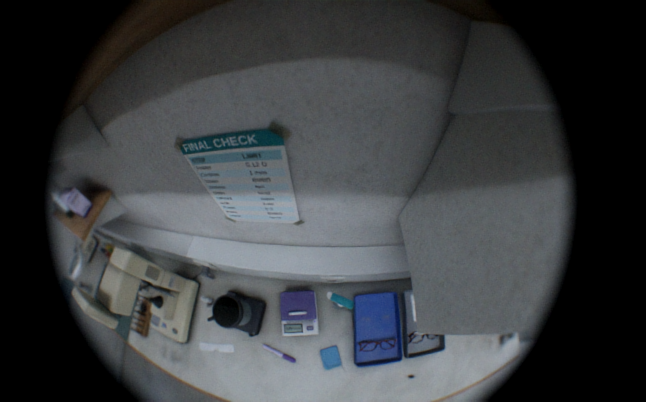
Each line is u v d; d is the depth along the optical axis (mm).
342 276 497
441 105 174
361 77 167
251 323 474
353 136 235
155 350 366
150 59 126
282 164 281
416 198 305
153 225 600
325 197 352
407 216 343
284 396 329
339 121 218
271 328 495
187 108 198
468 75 116
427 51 126
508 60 58
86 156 249
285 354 434
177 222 525
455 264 175
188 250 556
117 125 197
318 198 356
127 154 261
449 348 360
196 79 165
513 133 86
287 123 225
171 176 322
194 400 619
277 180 313
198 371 355
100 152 246
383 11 103
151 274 379
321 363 410
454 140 183
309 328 452
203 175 310
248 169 293
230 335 469
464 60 114
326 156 268
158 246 562
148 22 58
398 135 224
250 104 202
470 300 131
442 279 198
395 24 111
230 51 143
